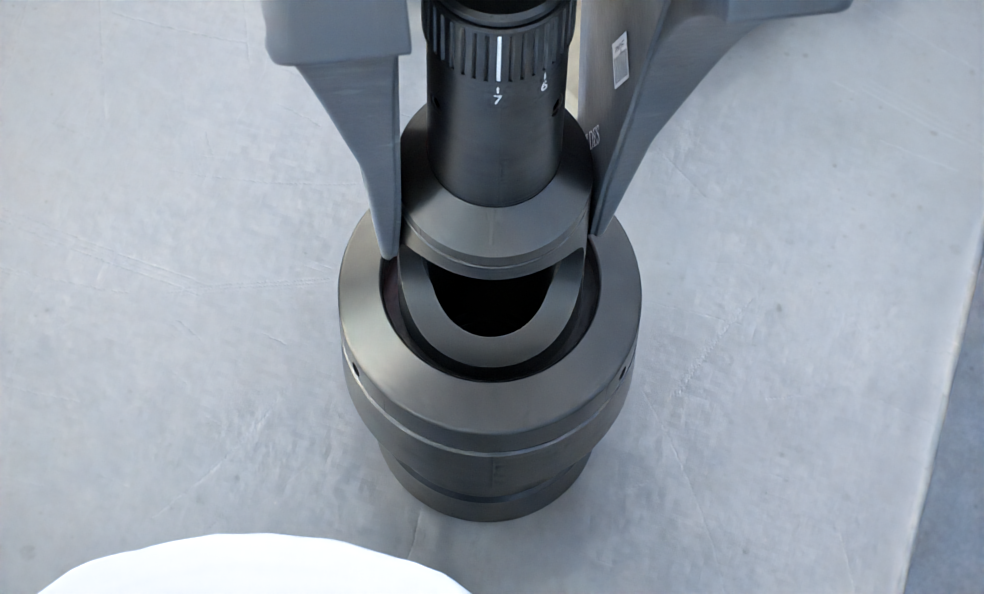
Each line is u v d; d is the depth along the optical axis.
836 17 0.535
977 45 0.531
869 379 0.482
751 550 0.460
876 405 0.479
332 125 0.516
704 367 0.483
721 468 0.470
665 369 0.483
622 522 0.463
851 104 0.521
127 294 0.490
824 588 0.456
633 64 0.368
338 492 0.466
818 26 0.533
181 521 0.461
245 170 0.508
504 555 0.459
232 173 0.508
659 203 0.505
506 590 0.455
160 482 0.466
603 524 0.463
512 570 0.457
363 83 0.349
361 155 0.372
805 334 0.488
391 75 0.347
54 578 0.454
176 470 0.468
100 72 0.523
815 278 0.496
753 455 0.472
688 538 0.461
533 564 0.458
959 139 0.516
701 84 0.523
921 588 1.385
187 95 0.519
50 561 0.456
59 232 0.499
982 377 1.466
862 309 0.491
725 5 0.310
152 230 0.499
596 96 0.401
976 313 1.492
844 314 0.491
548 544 0.460
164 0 0.534
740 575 0.457
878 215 0.505
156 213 0.502
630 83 0.371
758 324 0.489
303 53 0.302
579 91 0.417
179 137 0.513
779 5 0.310
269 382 0.479
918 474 0.470
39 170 0.508
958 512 1.414
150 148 0.511
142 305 0.489
